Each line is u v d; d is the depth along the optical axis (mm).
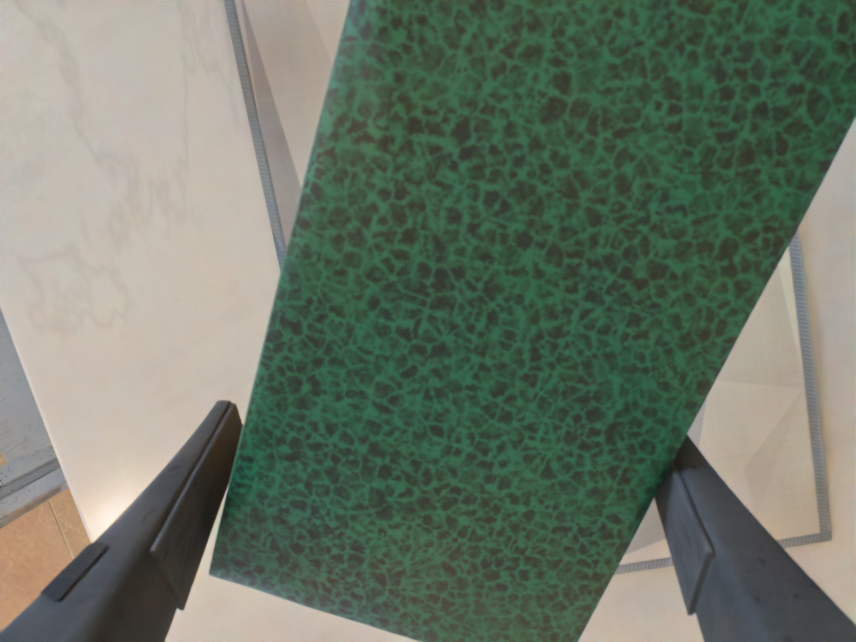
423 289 103
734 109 91
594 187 96
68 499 1254
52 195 251
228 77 240
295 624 269
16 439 972
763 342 238
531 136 94
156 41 240
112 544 102
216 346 255
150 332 256
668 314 102
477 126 94
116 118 245
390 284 103
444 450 112
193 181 247
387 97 93
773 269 99
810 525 246
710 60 89
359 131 96
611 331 103
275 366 110
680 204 96
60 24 242
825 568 251
